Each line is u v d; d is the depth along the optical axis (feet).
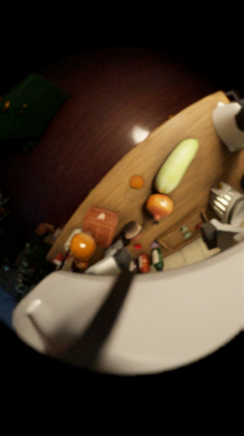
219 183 0.748
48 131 2.586
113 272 0.270
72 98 1.920
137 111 2.377
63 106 2.070
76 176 3.680
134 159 0.826
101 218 0.925
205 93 1.307
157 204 0.818
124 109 2.351
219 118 0.419
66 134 2.772
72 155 3.235
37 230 4.958
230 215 0.651
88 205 1.084
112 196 1.020
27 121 1.319
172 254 1.486
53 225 5.159
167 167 0.702
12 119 0.725
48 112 1.746
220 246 0.166
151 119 2.509
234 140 0.444
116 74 1.374
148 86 1.711
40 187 3.919
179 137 0.684
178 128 0.639
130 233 1.014
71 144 3.005
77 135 2.836
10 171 3.293
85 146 3.079
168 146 0.742
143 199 1.023
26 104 0.709
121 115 2.483
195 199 0.987
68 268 0.852
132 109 2.342
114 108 2.330
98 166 3.481
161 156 0.796
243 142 0.354
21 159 3.052
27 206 4.564
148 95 1.963
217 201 0.810
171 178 0.710
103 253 1.535
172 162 0.672
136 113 2.423
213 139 0.620
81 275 0.186
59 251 1.659
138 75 1.391
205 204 1.010
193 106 0.476
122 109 2.352
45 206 4.490
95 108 2.299
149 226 1.201
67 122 2.506
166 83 1.501
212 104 0.387
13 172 3.357
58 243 1.514
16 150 2.723
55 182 3.803
